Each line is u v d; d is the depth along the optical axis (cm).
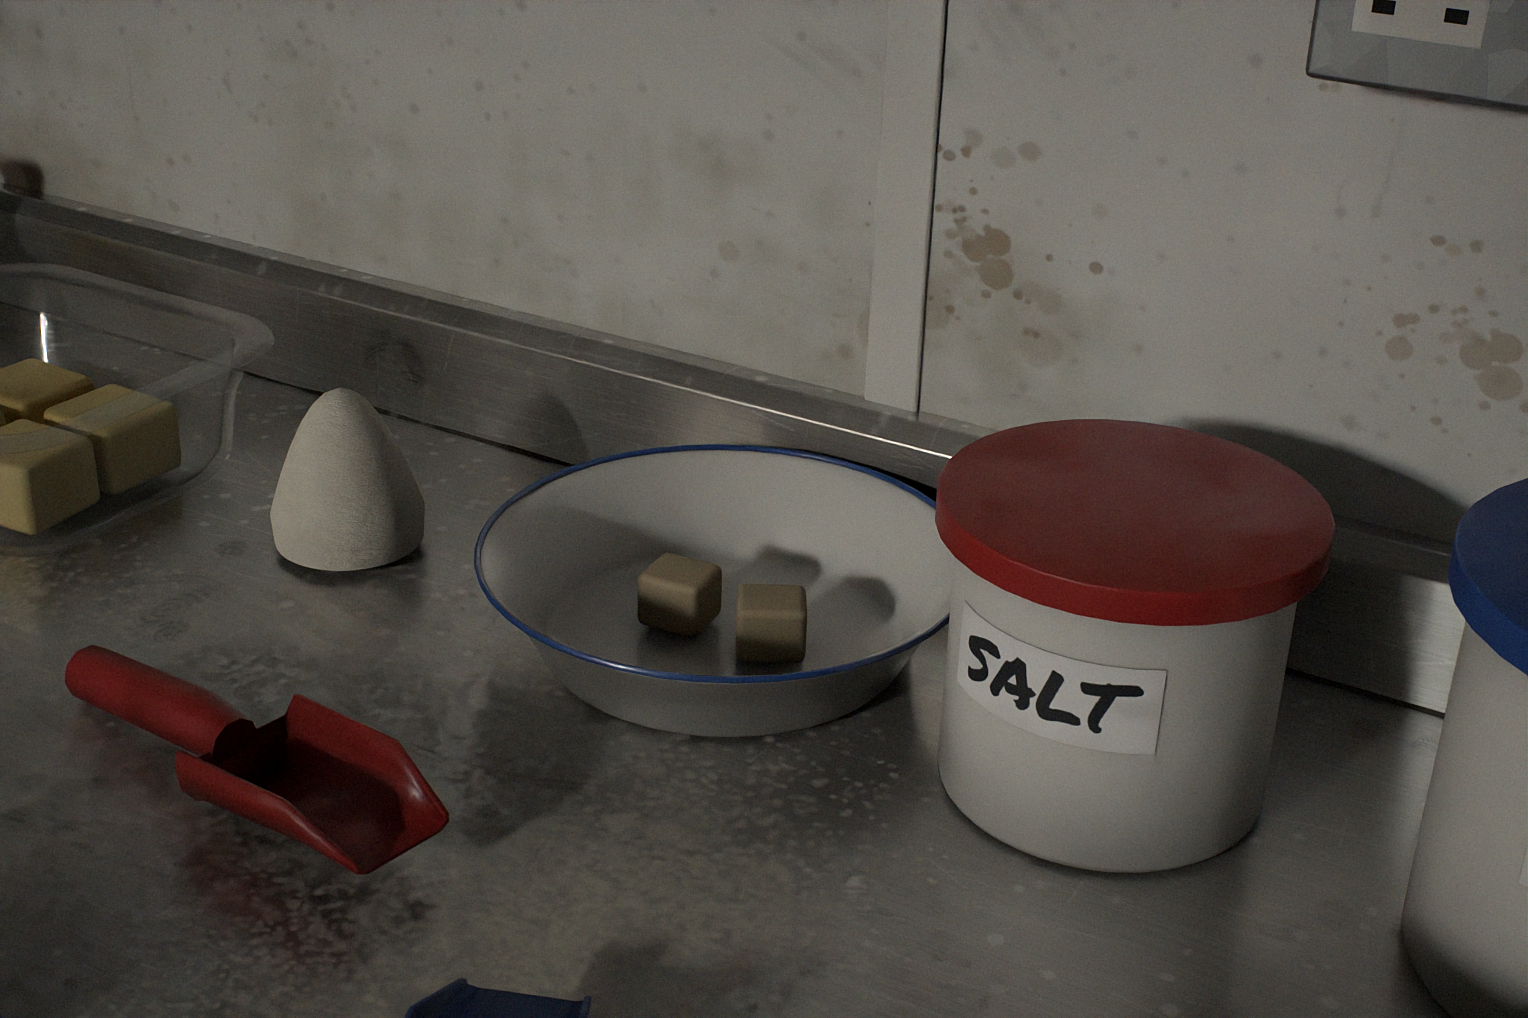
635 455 79.8
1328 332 70.0
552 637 67.0
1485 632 51.7
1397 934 60.0
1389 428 70.2
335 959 57.3
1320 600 72.1
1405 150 66.3
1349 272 68.8
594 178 83.5
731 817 64.3
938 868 62.2
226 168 94.2
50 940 57.6
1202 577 57.3
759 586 73.0
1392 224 67.4
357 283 91.1
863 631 75.2
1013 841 62.8
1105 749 59.9
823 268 79.5
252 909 59.2
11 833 62.2
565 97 82.7
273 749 65.4
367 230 91.1
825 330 80.6
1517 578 52.5
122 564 78.3
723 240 81.4
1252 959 58.7
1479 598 51.9
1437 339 68.2
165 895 59.6
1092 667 58.8
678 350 84.8
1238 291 71.1
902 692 71.6
